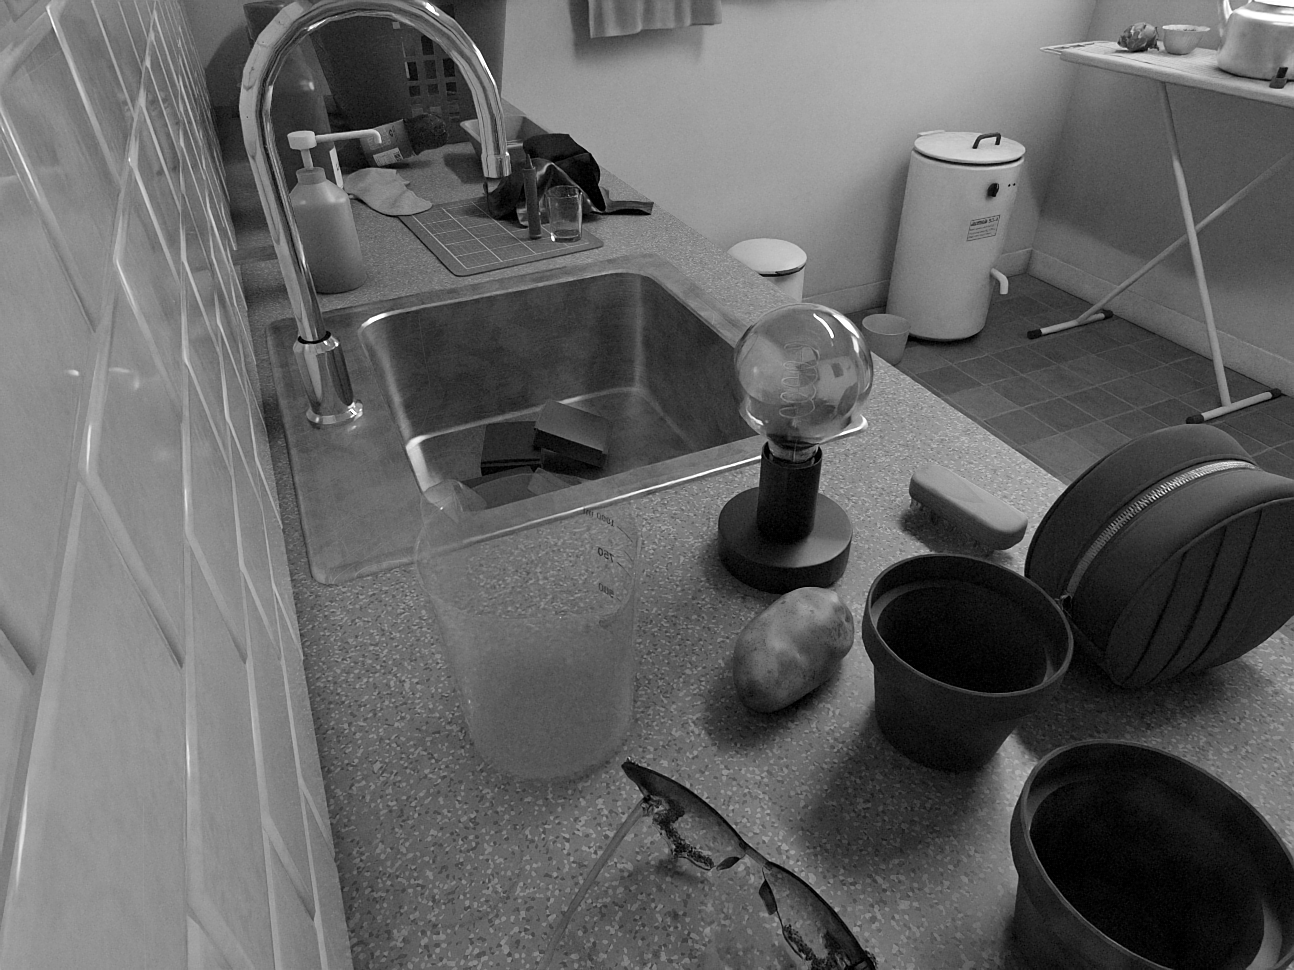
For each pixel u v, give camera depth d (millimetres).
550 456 1060
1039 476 724
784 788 483
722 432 994
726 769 494
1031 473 728
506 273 1104
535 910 429
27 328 196
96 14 454
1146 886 418
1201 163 2642
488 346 1081
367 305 1020
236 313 830
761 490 608
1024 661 492
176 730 222
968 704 428
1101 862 429
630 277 1106
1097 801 413
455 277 1096
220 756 260
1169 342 2872
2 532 149
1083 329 2965
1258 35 2077
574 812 473
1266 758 495
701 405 1030
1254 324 2622
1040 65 2866
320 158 1198
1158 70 2264
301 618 599
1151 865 413
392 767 498
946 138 2639
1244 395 2584
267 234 1237
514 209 1292
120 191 373
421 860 451
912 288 2788
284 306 1030
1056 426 2457
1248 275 2600
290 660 489
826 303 3018
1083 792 410
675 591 616
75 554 185
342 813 475
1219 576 470
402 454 761
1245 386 2628
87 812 152
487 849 456
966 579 516
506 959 410
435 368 1065
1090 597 501
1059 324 2938
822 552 607
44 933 124
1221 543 458
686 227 1235
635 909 429
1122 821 414
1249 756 496
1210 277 2710
